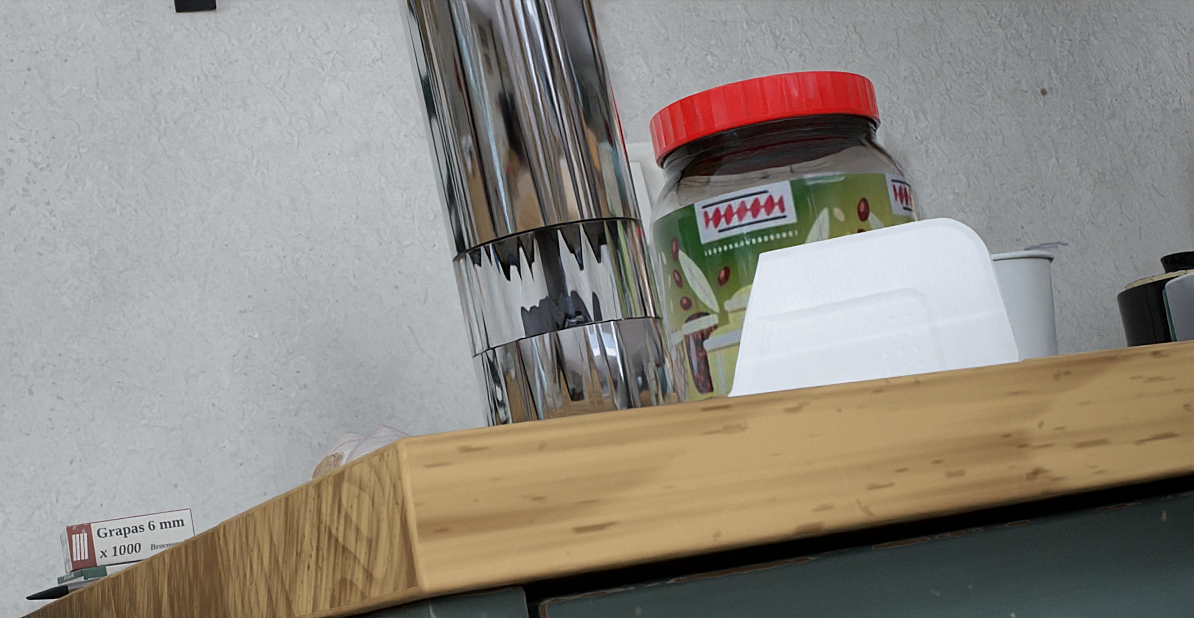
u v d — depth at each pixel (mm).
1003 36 1345
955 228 493
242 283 1153
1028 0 1356
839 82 725
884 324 497
